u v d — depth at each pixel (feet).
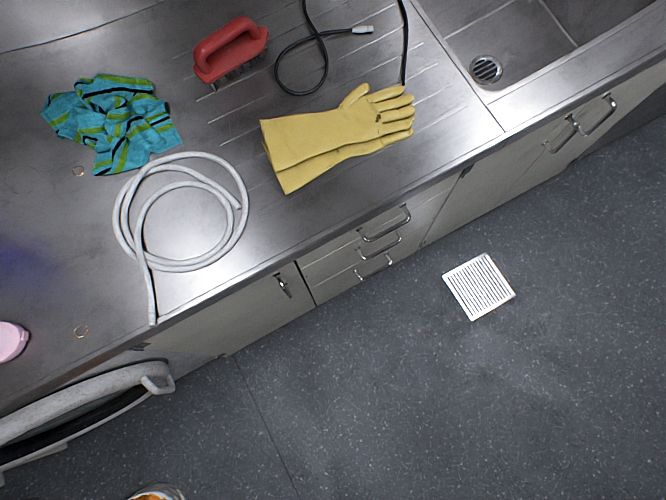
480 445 4.912
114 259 2.468
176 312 2.356
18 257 2.481
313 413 5.029
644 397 5.026
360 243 3.365
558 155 4.305
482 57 3.918
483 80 3.860
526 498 4.779
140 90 2.681
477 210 4.732
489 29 3.994
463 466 4.861
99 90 2.611
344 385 5.101
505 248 5.494
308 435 4.970
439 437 4.940
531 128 2.680
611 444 4.907
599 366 5.111
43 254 2.483
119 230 2.482
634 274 5.380
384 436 4.952
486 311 5.280
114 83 2.674
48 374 2.315
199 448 4.962
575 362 5.125
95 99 2.539
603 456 4.878
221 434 4.994
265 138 2.580
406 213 2.981
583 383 5.065
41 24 2.742
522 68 3.884
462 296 5.333
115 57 2.809
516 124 2.638
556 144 3.821
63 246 2.493
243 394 5.099
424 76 2.738
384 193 2.541
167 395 5.116
